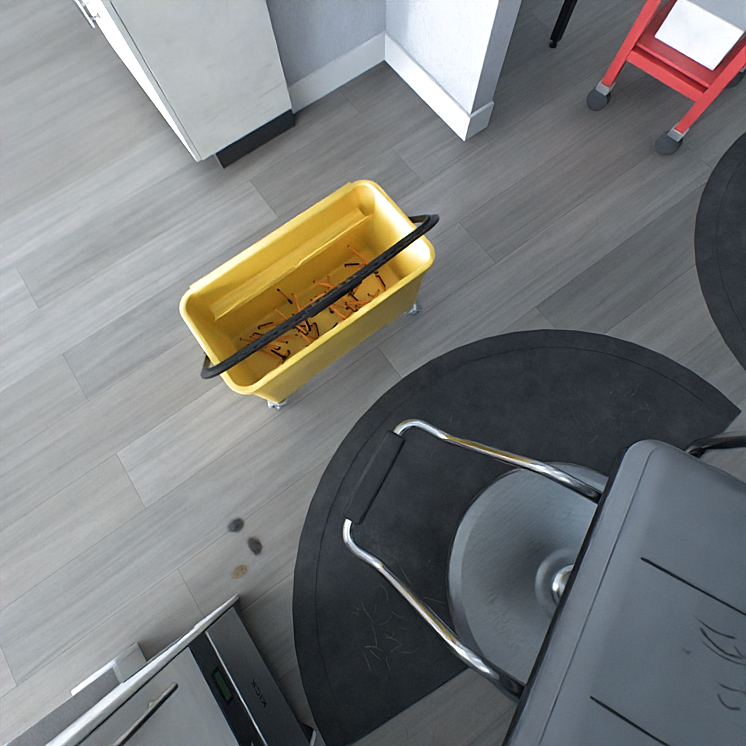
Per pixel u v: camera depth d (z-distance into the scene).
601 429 1.060
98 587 1.009
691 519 0.487
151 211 1.287
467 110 1.236
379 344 1.149
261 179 1.305
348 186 0.882
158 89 1.012
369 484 0.839
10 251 1.266
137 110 1.394
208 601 0.993
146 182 1.316
